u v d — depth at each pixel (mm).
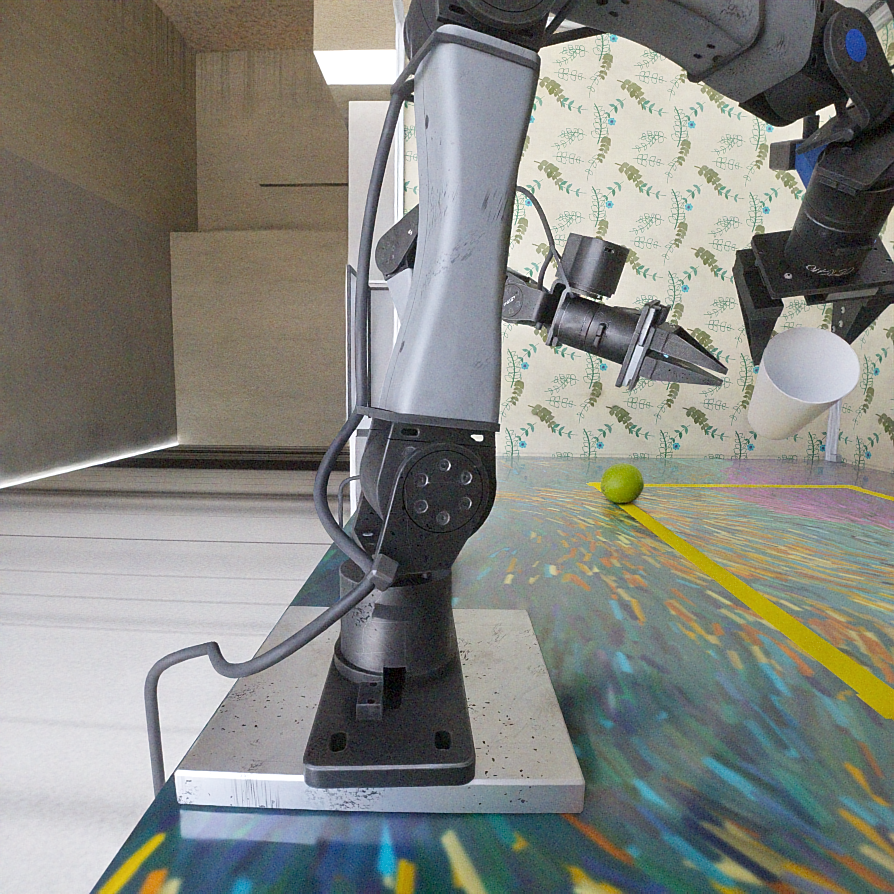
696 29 315
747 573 534
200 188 8407
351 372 3241
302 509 4154
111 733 1483
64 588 2510
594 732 289
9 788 1251
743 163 1264
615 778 254
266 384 7886
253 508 4160
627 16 316
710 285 1301
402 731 247
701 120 1252
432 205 284
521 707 283
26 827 1139
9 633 2042
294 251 7643
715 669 353
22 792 1242
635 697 322
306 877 199
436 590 290
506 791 229
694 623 423
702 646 385
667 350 609
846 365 503
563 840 218
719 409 1339
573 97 1248
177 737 1481
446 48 254
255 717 270
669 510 799
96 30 5780
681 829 223
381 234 3848
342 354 7817
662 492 929
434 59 262
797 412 507
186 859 204
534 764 240
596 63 1237
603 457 1349
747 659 366
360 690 266
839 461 1315
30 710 1567
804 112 367
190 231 8241
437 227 273
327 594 475
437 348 269
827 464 1271
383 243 854
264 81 8190
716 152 1261
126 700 1645
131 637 2055
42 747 1407
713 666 357
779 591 487
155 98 7082
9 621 2144
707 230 1285
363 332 317
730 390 1333
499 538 651
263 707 279
